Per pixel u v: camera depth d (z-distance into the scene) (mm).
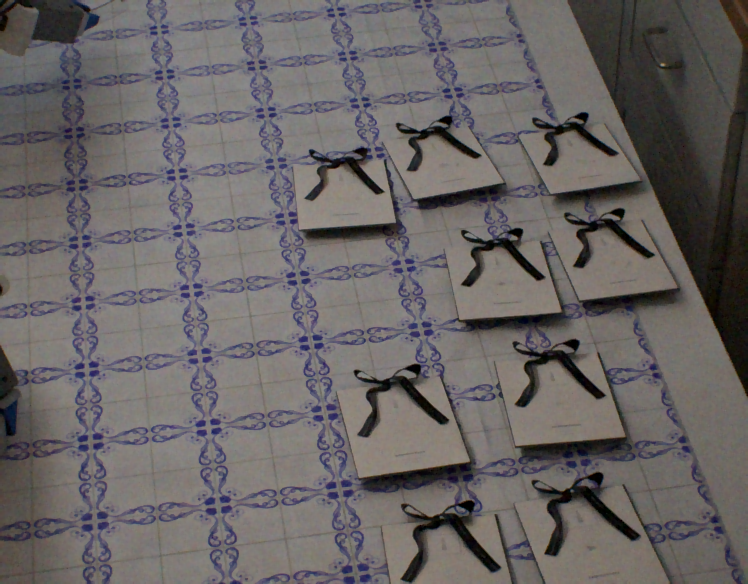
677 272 2076
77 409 1917
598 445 1866
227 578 1737
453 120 2310
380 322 2016
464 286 2041
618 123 2302
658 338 1991
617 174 2191
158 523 1792
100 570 1747
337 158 2228
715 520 1785
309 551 1762
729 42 2378
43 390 1940
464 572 1723
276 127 2304
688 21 2564
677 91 2661
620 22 2950
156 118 2323
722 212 2510
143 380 1950
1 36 2189
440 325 2011
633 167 2204
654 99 2800
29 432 1892
